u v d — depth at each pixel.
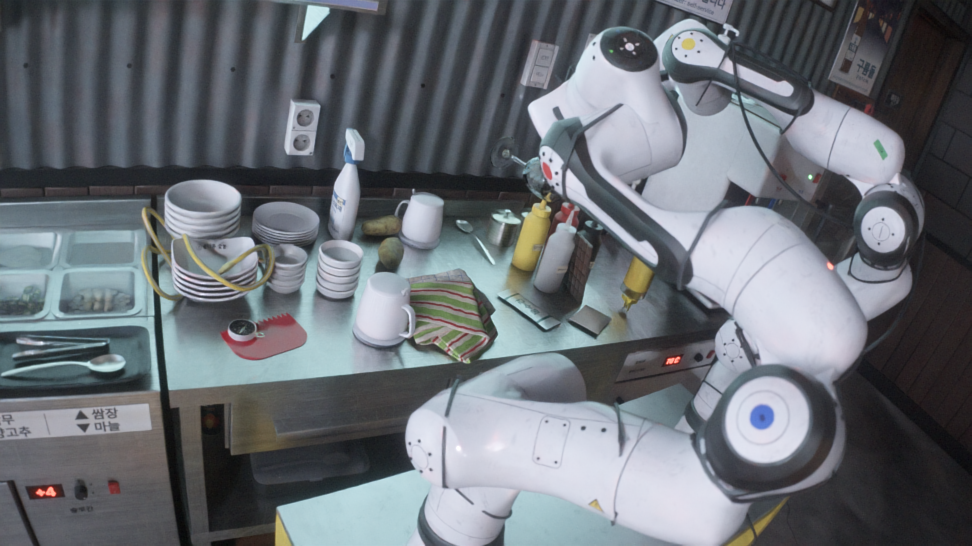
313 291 1.234
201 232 1.195
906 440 2.878
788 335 0.518
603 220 0.677
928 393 2.981
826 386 0.510
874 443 2.784
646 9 1.623
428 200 1.474
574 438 0.599
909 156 2.927
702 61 0.910
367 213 1.575
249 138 1.348
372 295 1.101
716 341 1.038
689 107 1.043
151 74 1.163
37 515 0.919
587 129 0.678
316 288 1.246
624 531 1.037
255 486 1.263
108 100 1.146
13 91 1.025
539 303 1.426
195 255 1.055
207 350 1.001
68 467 0.878
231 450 1.039
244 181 1.392
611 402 1.802
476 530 0.755
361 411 1.125
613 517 0.573
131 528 1.045
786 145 1.498
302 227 1.363
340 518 0.917
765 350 0.550
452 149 1.620
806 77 2.100
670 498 0.524
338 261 1.178
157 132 1.228
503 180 1.741
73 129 1.137
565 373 0.745
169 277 1.139
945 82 2.683
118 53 1.102
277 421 1.045
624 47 0.676
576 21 1.554
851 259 0.898
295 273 1.177
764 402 0.450
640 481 0.543
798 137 0.888
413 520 0.953
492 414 0.635
